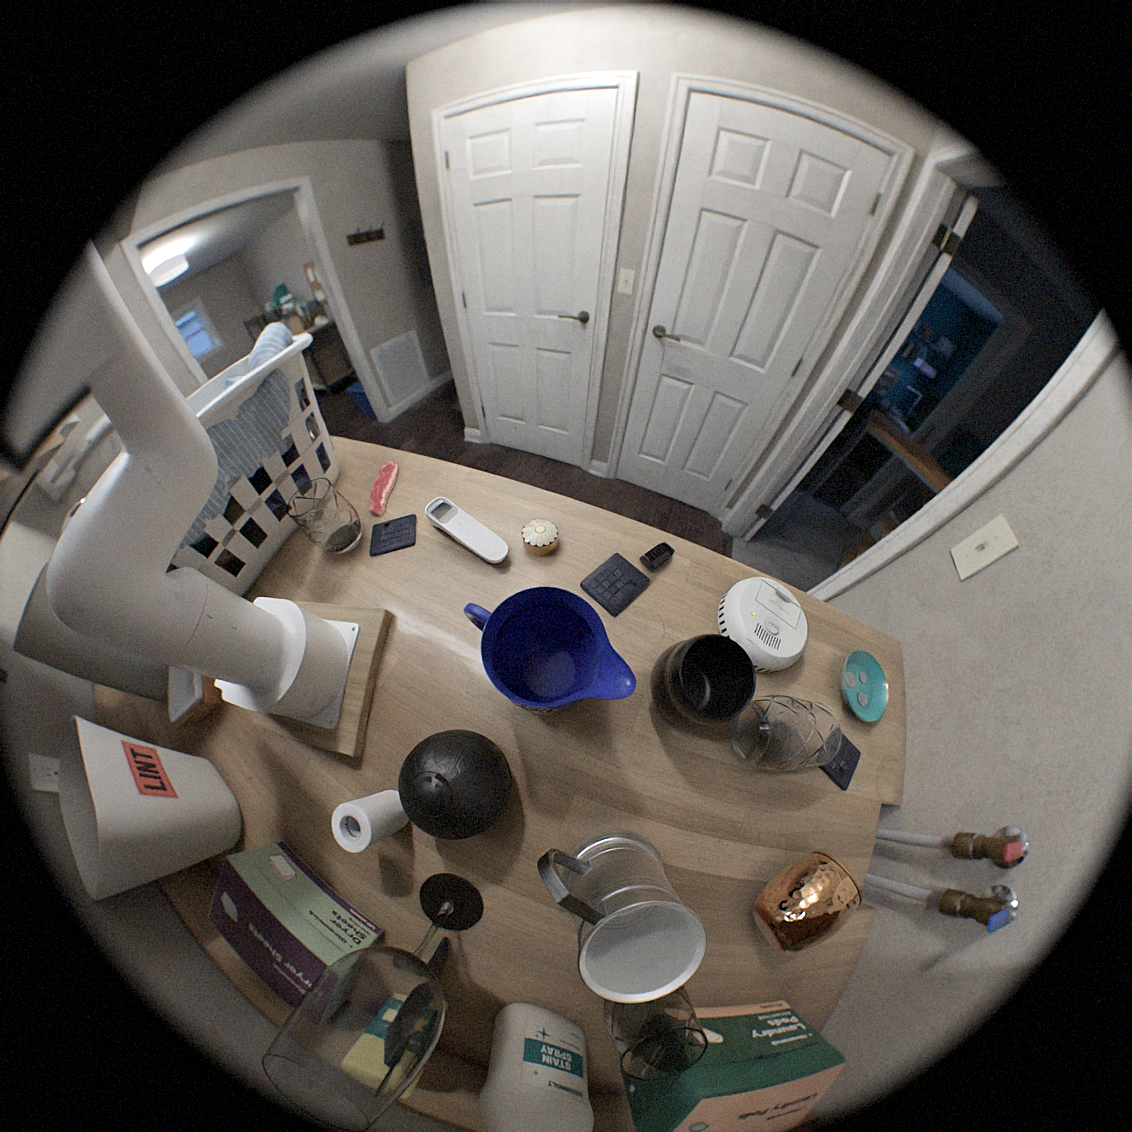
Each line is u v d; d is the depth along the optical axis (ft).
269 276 4.842
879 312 1.508
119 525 0.170
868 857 0.617
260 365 0.668
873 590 1.468
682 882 0.666
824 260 1.533
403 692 0.930
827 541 5.914
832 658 1.069
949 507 0.883
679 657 0.772
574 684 0.969
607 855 0.623
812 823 0.733
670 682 0.770
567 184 1.753
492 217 2.295
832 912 0.375
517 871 0.678
